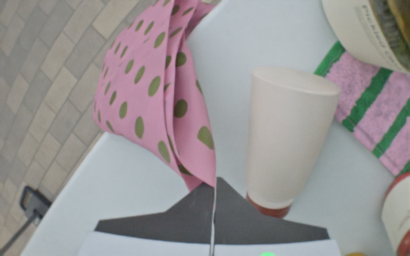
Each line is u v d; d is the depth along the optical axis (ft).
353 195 0.735
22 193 3.816
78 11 2.990
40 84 3.327
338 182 0.726
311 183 0.734
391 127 0.649
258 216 0.293
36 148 3.646
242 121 0.700
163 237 0.250
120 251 0.219
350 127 0.663
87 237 0.230
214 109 0.698
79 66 3.202
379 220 0.757
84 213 0.849
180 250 0.226
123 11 2.957
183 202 0.331
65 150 3.585
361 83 0.626
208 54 0.659
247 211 0.307
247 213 0.301
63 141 3.545
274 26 0.623
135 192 0.795
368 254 0.808
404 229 0.525
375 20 0.332
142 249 0.224
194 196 0.352
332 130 0.683
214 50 0.655
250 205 0.324
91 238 0.230
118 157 0.765
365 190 0.727
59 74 3.258
